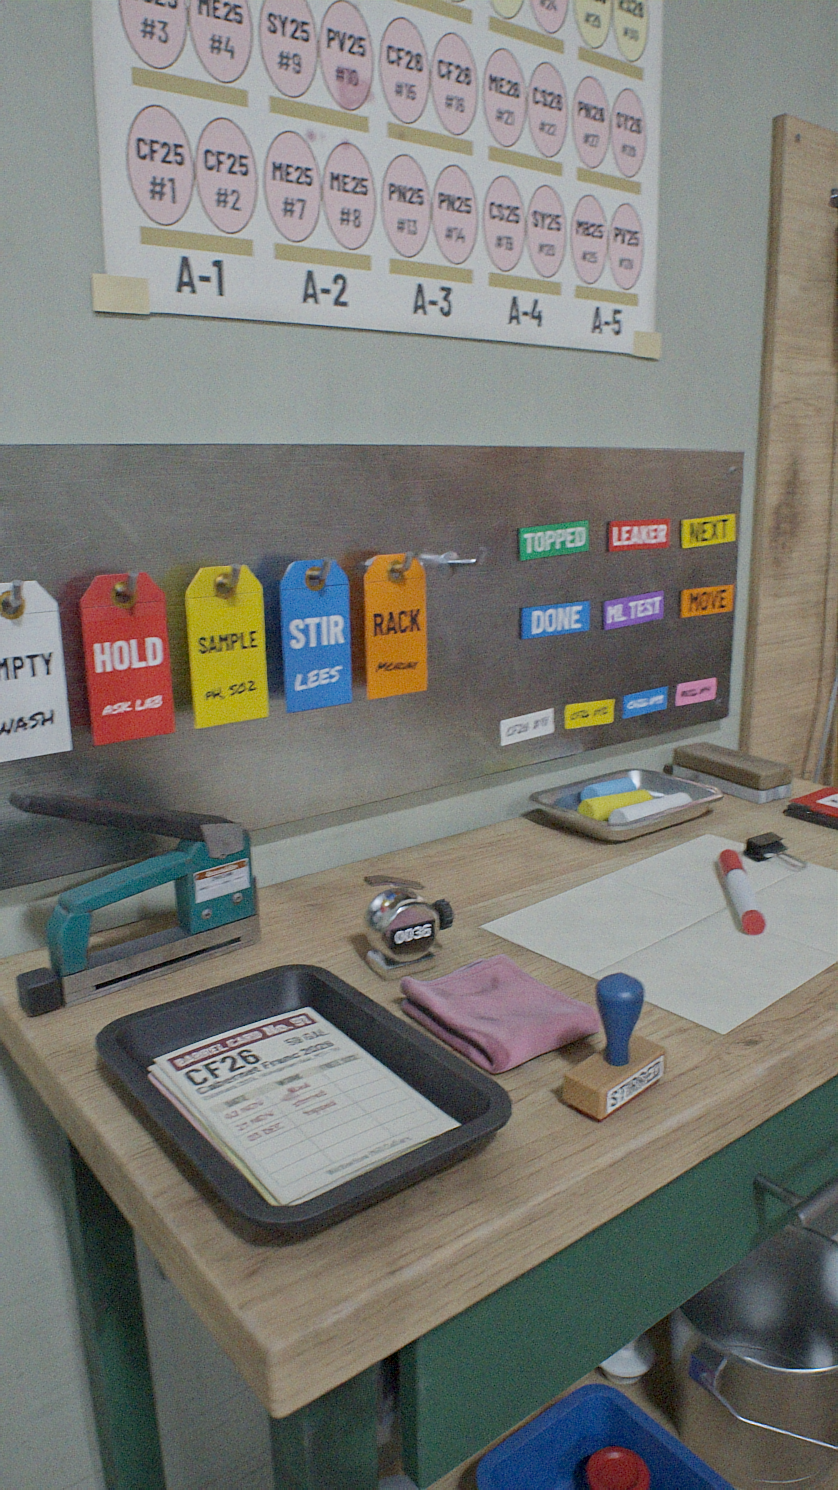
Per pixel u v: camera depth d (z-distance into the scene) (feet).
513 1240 1.538
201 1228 1.503
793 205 3.554
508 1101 1.656
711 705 3.814
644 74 3.080
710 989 2.189
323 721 2.778
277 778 2.725
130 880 2.187
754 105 3.420
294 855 2.878
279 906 2.648
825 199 3.659
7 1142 2.517
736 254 3.507
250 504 2.520
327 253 2.562
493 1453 3.209
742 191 3.465
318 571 2.548
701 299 3.442
